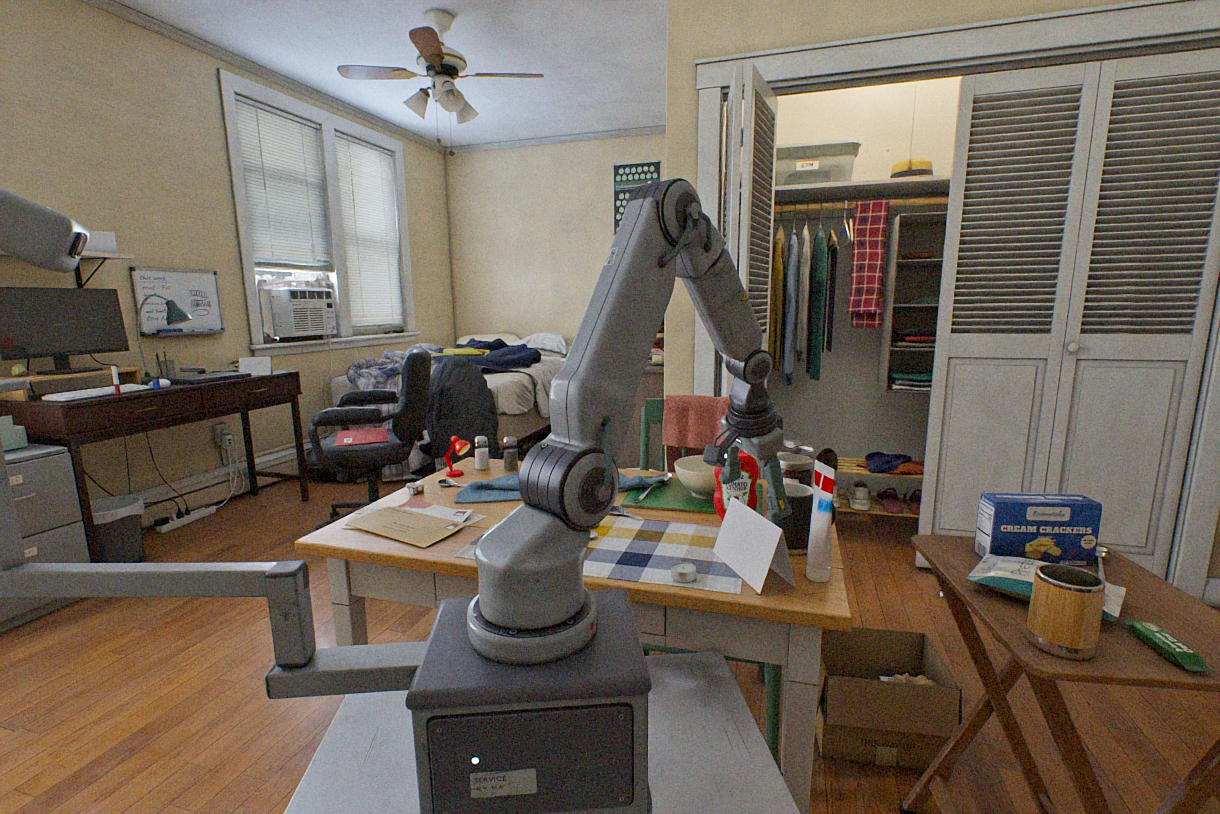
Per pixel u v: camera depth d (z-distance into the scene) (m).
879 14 2.226
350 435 3.021
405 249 5.152
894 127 2.943
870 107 2.958
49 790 1.445
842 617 0.802
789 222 3.166
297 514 3.339
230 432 3.524
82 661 1.971
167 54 3.167
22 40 2.577
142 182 3.075
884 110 2.943
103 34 2.874
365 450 2.804
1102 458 2.295
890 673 1.697
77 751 1.571
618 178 5.231
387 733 0.733
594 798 0.507
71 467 2.327
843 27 2.268
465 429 3.390
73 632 2.149
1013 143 2.197
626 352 0.579
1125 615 0.941
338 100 4.289
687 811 0.616
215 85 3.434
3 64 2.519
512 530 0.541
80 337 2.655
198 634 2.126
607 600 0.621
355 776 0.666
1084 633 0.815
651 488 1.338
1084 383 2.268
